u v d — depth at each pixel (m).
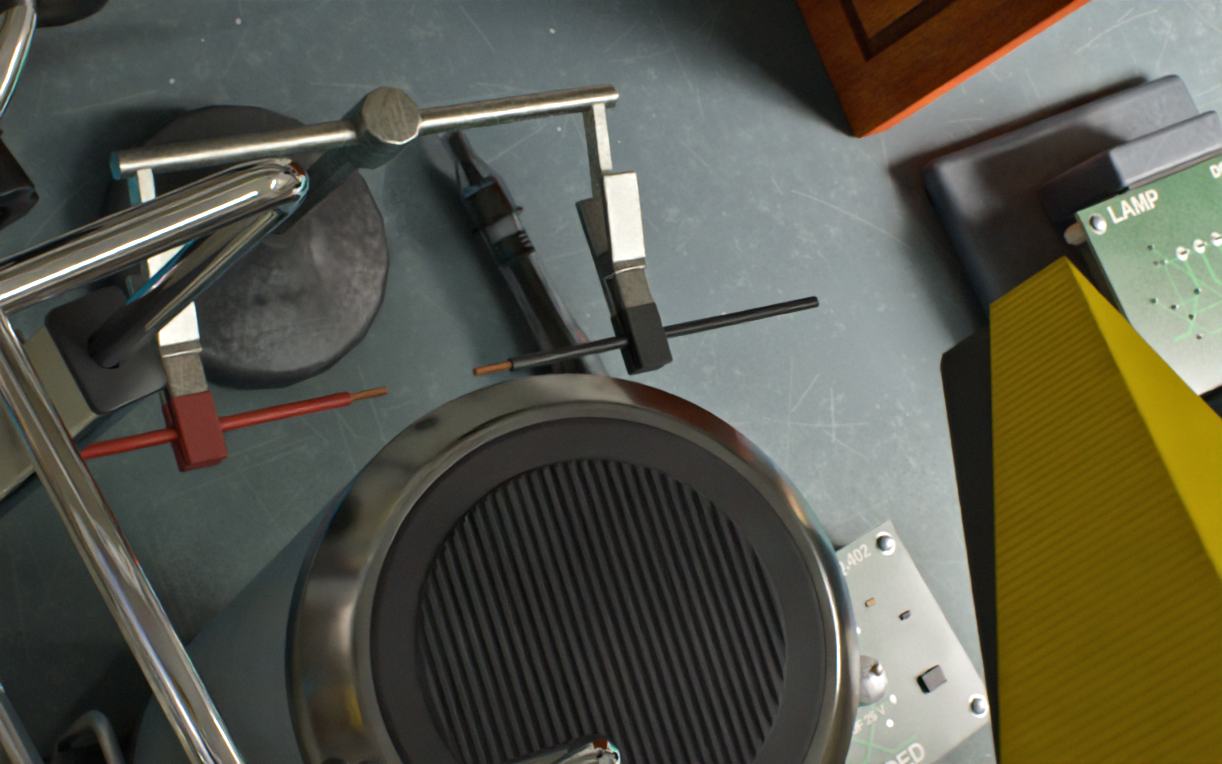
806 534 0.343
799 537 0.342
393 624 0.322
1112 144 0.733
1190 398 0.061
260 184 0.245
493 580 0.326
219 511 0.577
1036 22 0.629
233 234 0.264
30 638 0.547
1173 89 0.752
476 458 0.331
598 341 0.549
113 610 0.222
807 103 0.697
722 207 0.672
